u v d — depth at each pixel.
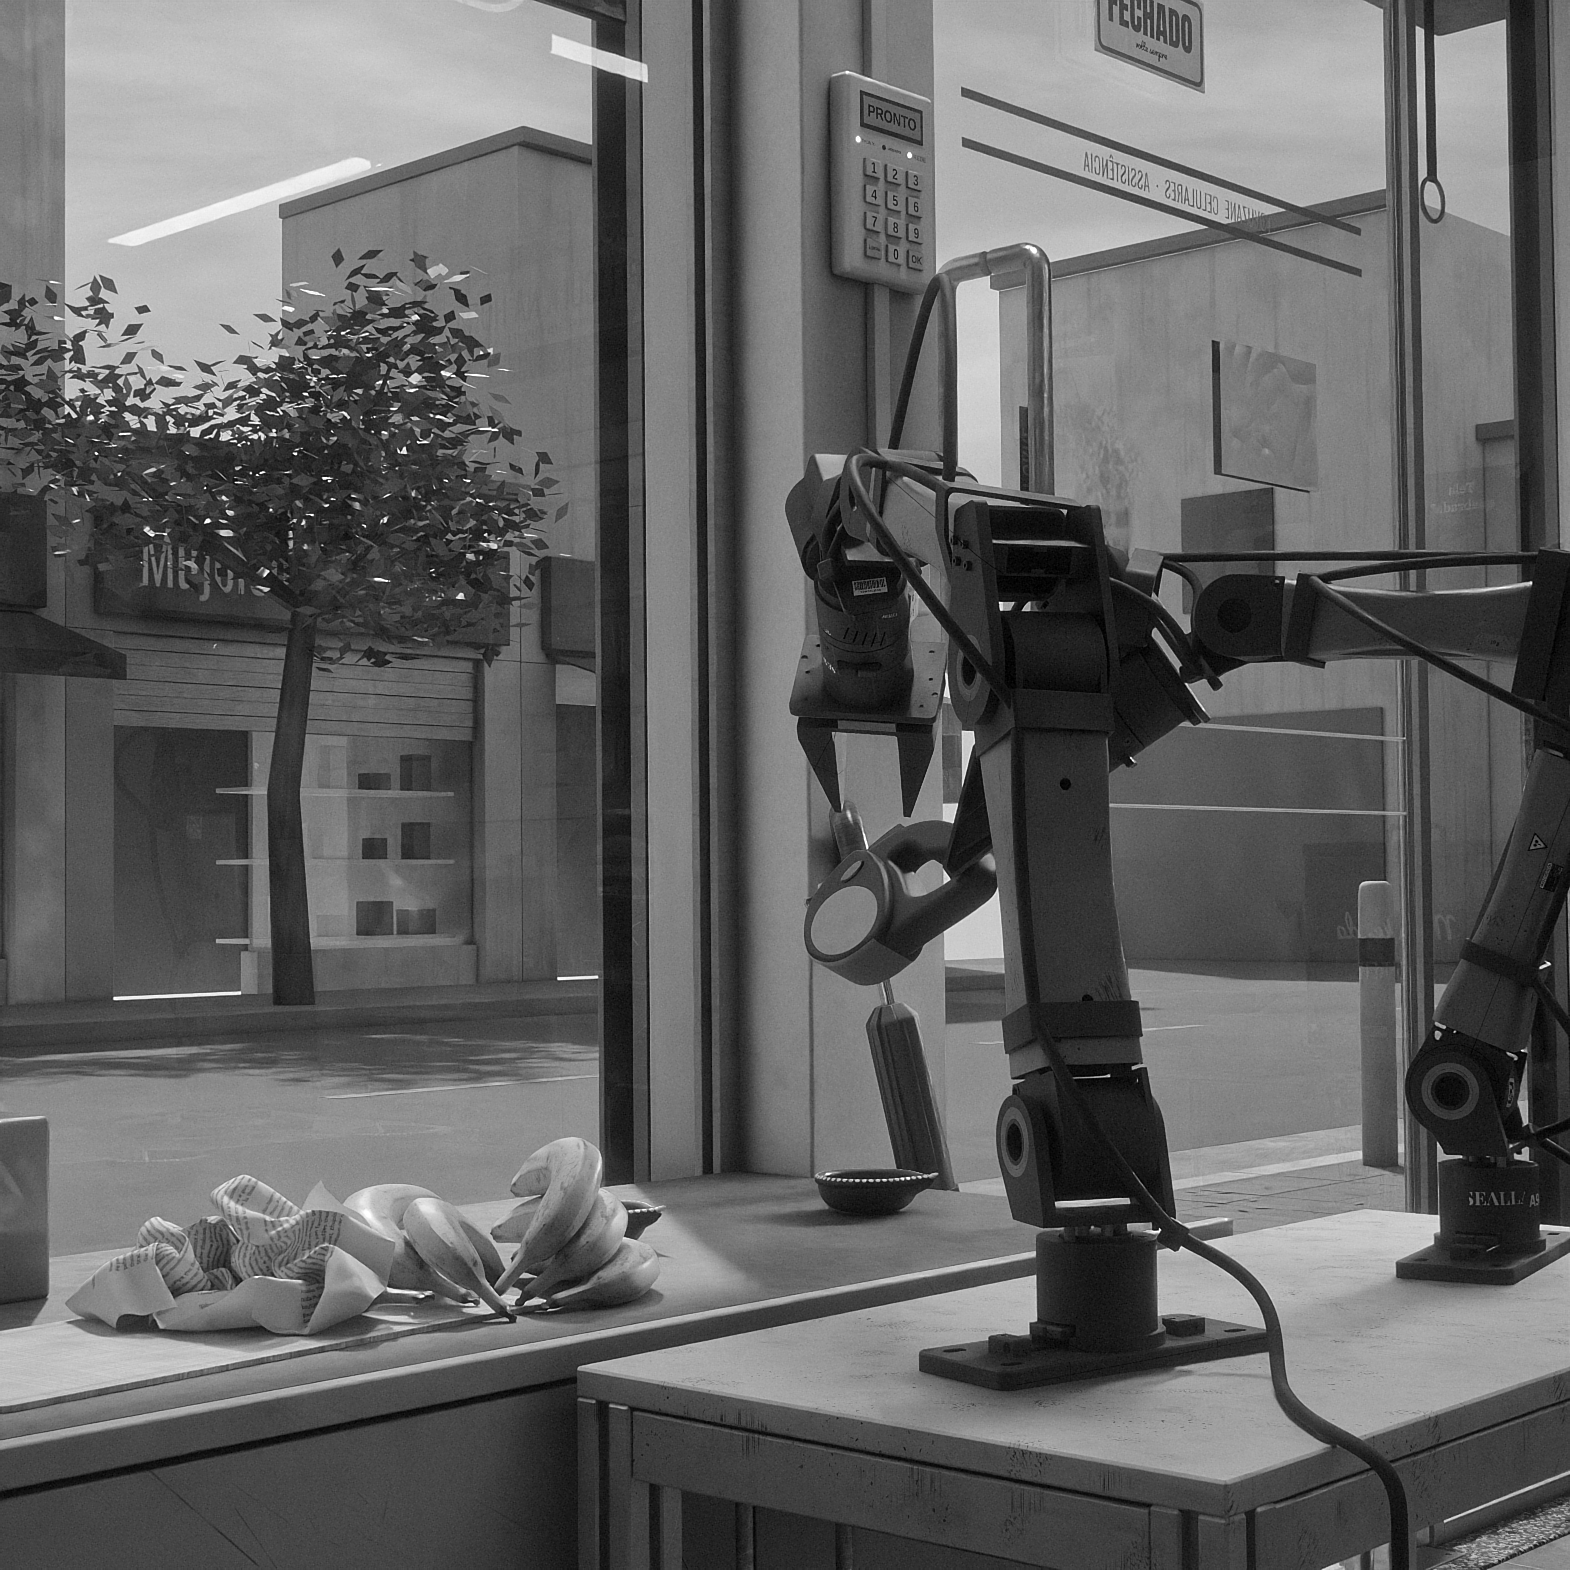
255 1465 1.215
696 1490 1.276
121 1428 1.160
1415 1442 1.184
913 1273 1.588
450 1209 1.489
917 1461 1.186
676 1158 2.235
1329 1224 1.858
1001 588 1.468
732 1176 2.127
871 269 2.180
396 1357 1.318
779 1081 2.151
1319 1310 1.486
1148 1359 1.311
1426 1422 1.192
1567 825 1.628
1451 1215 1.656
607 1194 1.535
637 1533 1.310
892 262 2.197
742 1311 1.460
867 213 2.173
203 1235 1.429
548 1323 1.416
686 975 2.231
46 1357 1.309
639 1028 2.270
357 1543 1.258
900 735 1.729
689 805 2.232
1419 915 3.057
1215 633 1.734
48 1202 1.525
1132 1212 1.334
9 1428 1.152
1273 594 1.717
